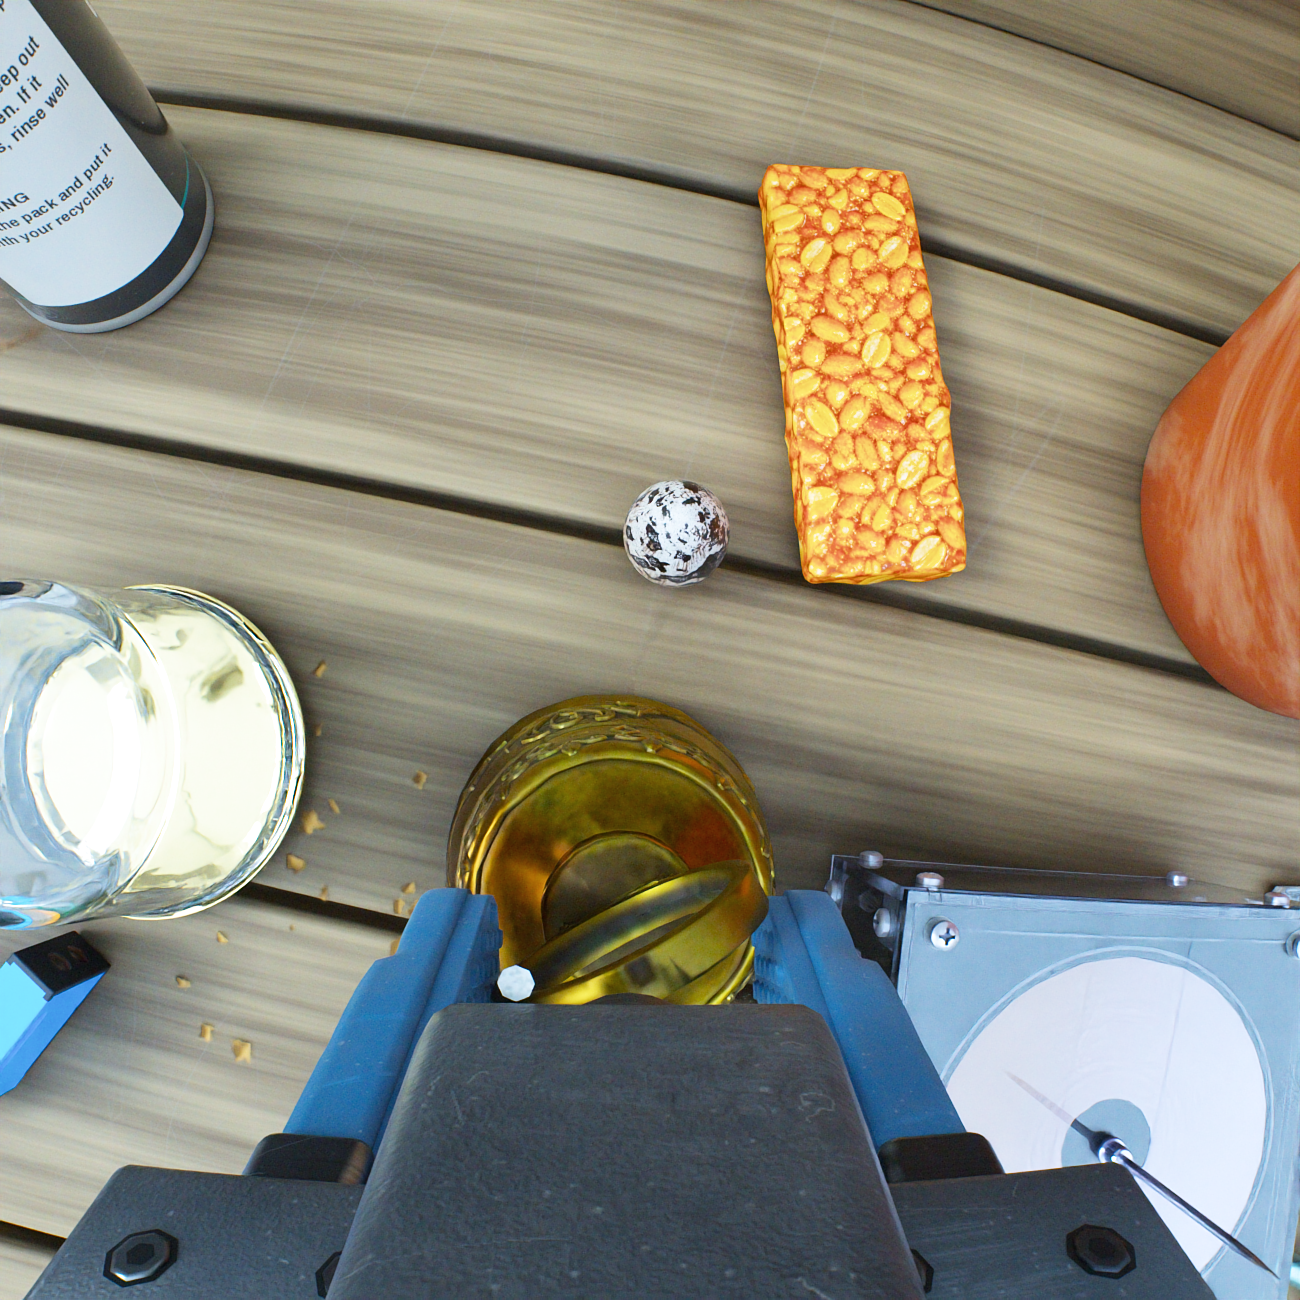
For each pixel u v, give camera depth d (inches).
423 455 9.30
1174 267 10.35
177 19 9.59
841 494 8.97
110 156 7.18
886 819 9.29
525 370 9.49
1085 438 9.98
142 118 7.49
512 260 9.61
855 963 4.19
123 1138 8.29
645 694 9.22
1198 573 8.66
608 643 9.24
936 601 9.69
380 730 8.95
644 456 9.49
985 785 9.42
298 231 9.44
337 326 9.37
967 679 9.52
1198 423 8.45
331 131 9.60
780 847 9.17
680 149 9.91
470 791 7.53
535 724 7.67
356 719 8.94
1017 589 9.70
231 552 9.00
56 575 8.81
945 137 10.24
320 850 8.78
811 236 9.24
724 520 8.41
